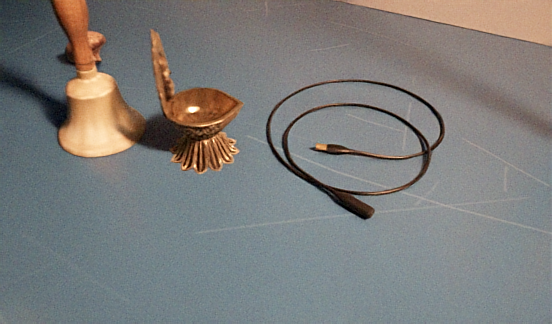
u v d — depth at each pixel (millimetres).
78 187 369
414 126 444
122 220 343
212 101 402
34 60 536
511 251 329
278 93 492
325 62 551
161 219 345
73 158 398
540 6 583
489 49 592
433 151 419
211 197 365
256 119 452
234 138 427
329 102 481
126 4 680
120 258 315
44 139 418
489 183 387
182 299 291
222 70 529
